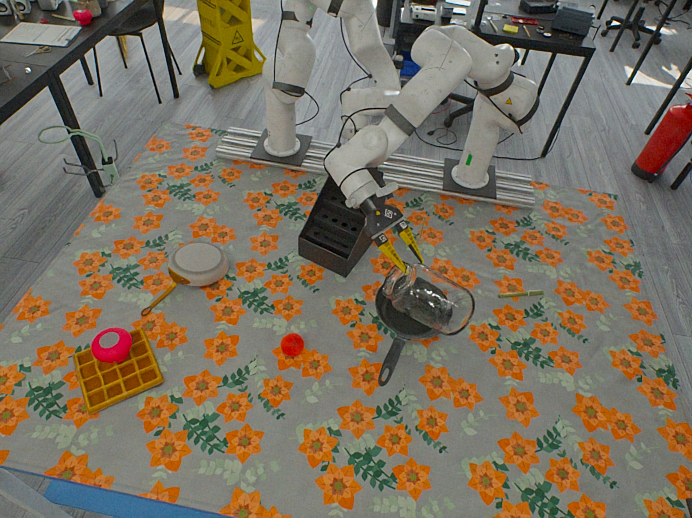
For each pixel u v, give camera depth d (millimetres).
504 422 1074
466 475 991
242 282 1290
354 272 1341
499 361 1180
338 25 4376
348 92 1286
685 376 2120
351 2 1163
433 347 1194
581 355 1208
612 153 3271
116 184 1520
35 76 2039
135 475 948
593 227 1538
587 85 3916
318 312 1241
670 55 4426
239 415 1043
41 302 1204
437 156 3109
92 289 1241
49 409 1024
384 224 1050
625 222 1565
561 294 1339
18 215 2500
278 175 1606
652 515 964
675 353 2199
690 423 1104
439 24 2705
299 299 1265
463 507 949
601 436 1068
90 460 961
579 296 1339
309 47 1318
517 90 1242
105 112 3186
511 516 944
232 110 3308
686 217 2863
